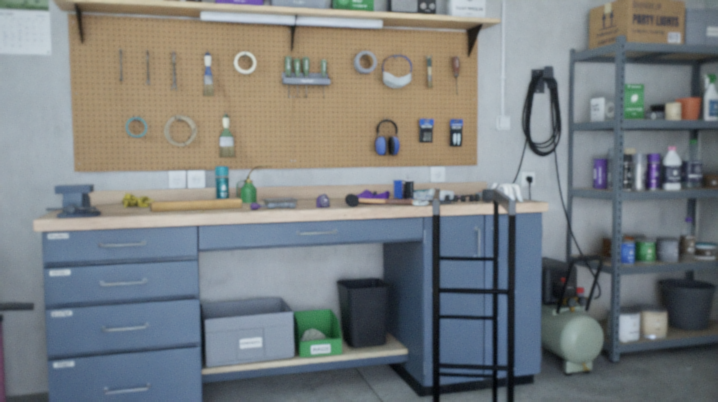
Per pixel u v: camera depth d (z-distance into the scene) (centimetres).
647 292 391.6
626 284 387.1
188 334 255.0
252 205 264.2
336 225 268.5
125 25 298.3
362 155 333.8
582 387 301.5
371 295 304.3
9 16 287.0
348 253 337.9
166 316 252.2
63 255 240.4
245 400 289.3
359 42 329.2
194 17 308.1
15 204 293.0
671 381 308.4
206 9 291.1
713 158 385.2
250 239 259.1
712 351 353.3
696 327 359.2
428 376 284.8
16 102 290.3
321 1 307.5
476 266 287.5
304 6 305.9
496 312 238.3
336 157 330.1
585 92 370.2
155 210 261.2
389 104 335.9
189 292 253.9
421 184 341.6
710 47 337.6
